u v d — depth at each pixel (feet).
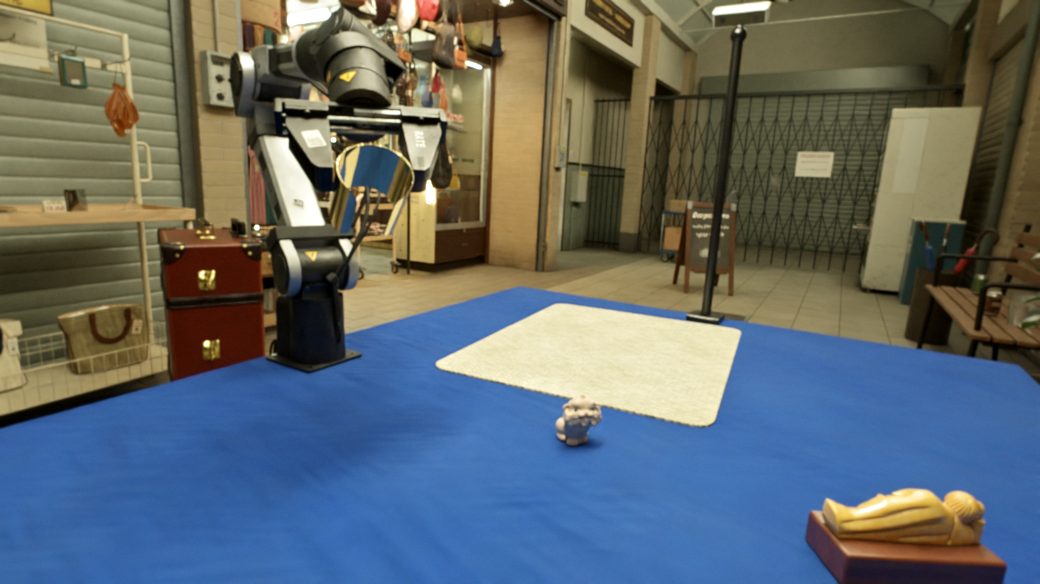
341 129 1.603
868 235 19.486
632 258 24.582
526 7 17.783
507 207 20.172
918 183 17.333
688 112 31.645
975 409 2.177
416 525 1.293
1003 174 12.376
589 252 26.027
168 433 1.682
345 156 1.441
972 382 2.501
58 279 7.512
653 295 16.363
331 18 1.840
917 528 1.174
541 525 1.315
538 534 1.281
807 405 2.139
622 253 26.218
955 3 23.759
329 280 2.244
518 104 19.322
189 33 8.356
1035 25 11.761
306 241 2.330
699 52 31.439
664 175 33.478
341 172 1.498
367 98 1.619
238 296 5.758
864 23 27.285
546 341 2.804
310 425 1.779
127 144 8.016
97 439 1.626
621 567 1.183
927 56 26.208
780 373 2.504
